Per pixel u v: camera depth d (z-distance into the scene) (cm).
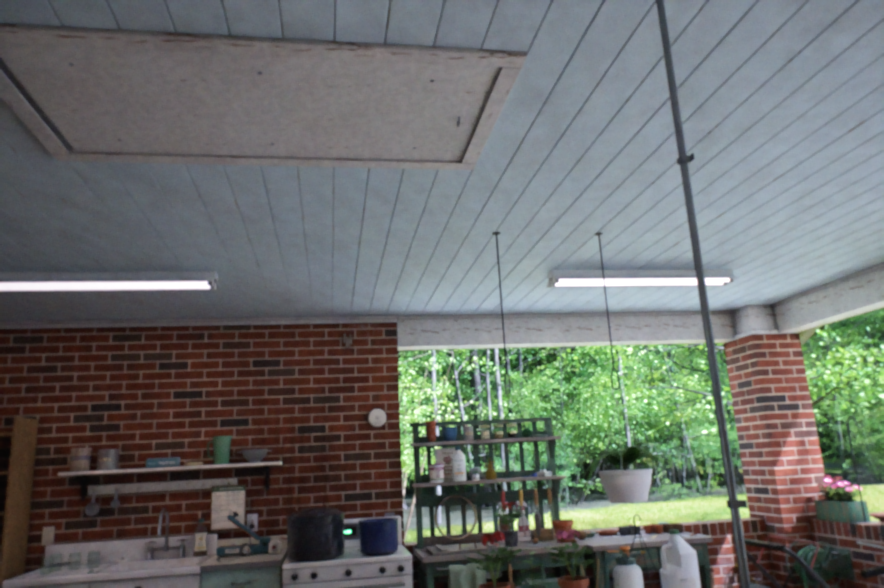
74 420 462.7
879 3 178.0
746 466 549.2
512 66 194.6
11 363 465.0
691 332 556.2
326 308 482.3
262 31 176.0
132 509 455.2
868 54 201.2
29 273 362.9
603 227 341.8
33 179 254.1
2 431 453.8
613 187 291.2
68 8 163.6
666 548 301.2
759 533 523.3
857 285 461.1
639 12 176.4
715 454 2633.1
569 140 245.8
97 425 464.3
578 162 264.6
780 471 515.1
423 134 233.8
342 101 210.0
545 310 527.1
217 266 371.9
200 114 213.2
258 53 182.3
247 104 208.9
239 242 335.3
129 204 281.9
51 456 455.2
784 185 299.2
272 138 231.0
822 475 519.9
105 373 473.4
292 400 489.7
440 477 471.1
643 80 209.1
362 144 238.7
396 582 399.6
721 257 406.7
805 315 511.8
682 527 481.2
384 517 464.1
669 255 396.8
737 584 510.7
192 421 475.0
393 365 508.0
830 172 287.5
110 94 199.5
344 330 508.4
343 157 247.9
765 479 525.2
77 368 471.1
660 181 287.5
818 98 225.3
